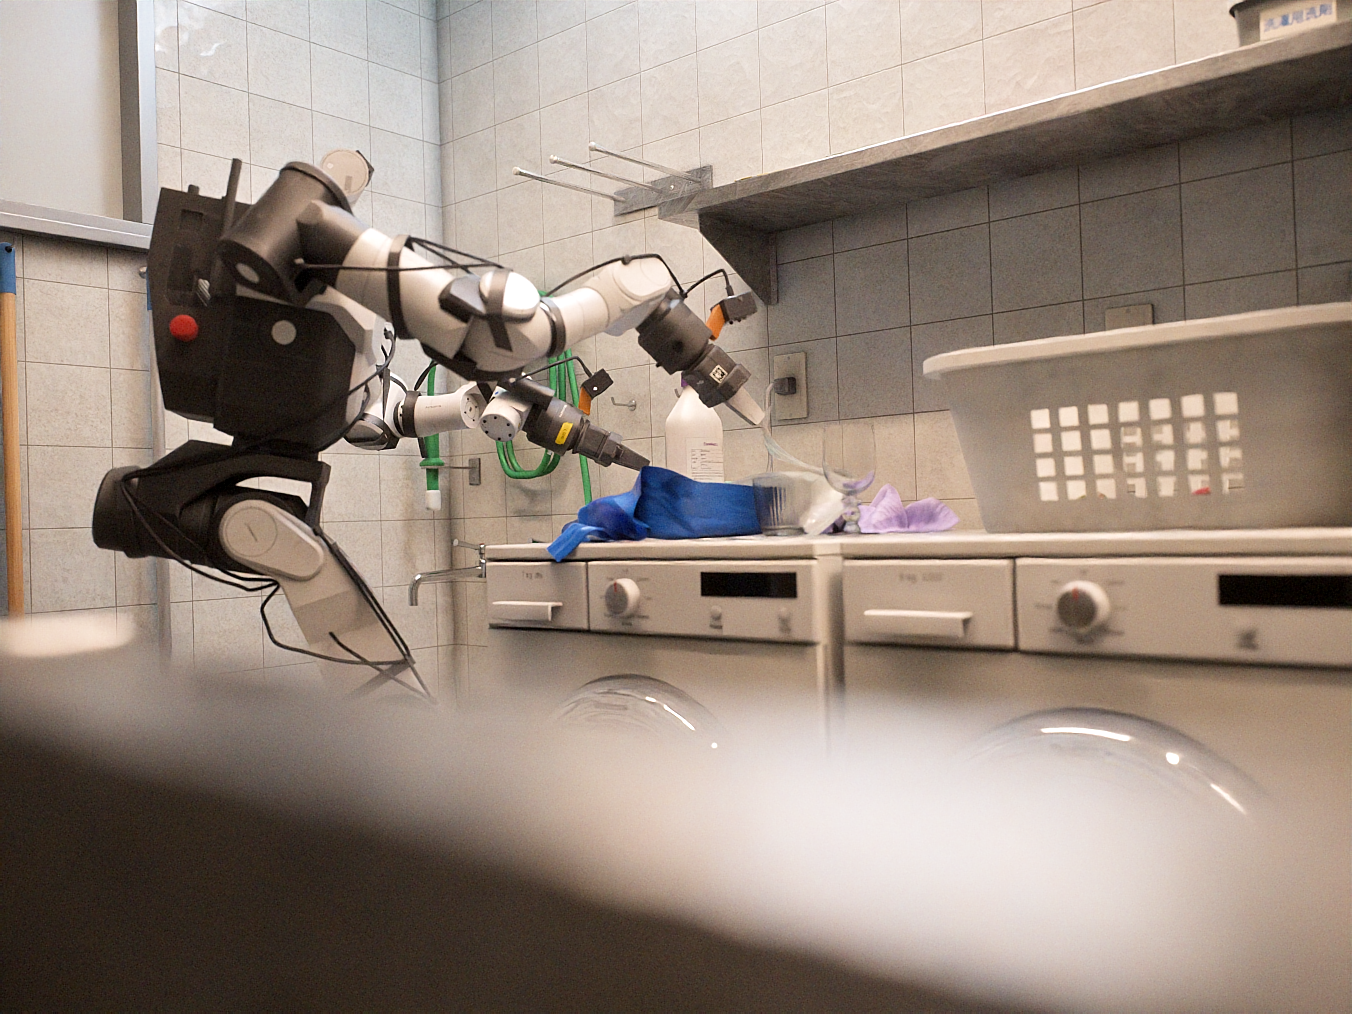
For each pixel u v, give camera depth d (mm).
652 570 1567
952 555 1310
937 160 1784
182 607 2319
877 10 2060
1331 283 1607
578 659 1664
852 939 90
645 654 1582
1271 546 1097
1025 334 1891
